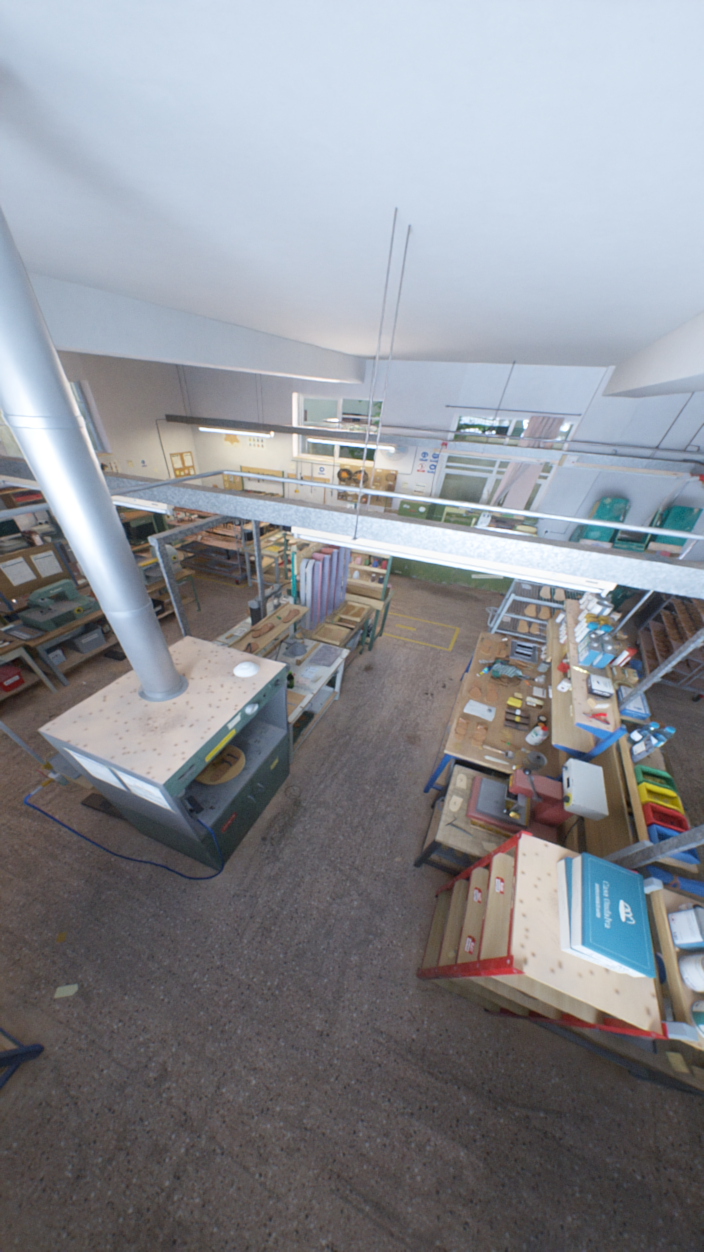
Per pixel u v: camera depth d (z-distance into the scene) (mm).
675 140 760
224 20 570
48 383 866
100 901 2275
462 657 4649
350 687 4060
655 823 1557
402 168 909
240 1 540
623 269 1465
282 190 1044
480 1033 1885
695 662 4189
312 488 7525
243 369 3731
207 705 1716
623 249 1285
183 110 763
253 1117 1631
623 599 5276
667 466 4801
